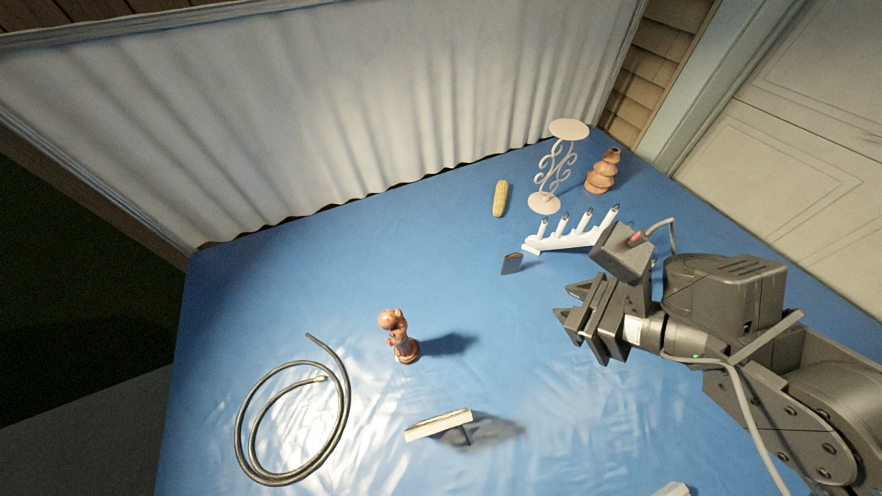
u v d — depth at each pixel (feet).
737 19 3.215
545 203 3.690
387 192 3.988
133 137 2.486
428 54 2.973
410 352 2.532
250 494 2.092
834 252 3.661
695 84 3.773
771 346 0.724
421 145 3.784
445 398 2.417
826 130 3.394
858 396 0.598
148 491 4.401
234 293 3.107
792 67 3.454
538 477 2.087
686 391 2.384
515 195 3.857
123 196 2.782
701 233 3.358
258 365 2.639
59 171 2.994
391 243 3.440
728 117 4.175
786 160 3.766
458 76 3.315
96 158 2.513
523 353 2.614
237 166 3.015
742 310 0.725
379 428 2.306
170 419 2.403
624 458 2.135
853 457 0.546
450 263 3.235
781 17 3.306
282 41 2.439
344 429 2.311
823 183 3.538
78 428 4.949
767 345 0.720
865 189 3.281
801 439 0.612
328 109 2.942
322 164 3.355
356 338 2.756
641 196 3.756
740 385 0.656
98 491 4.427
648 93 4.416
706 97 3.881
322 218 3.733
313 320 2.884
